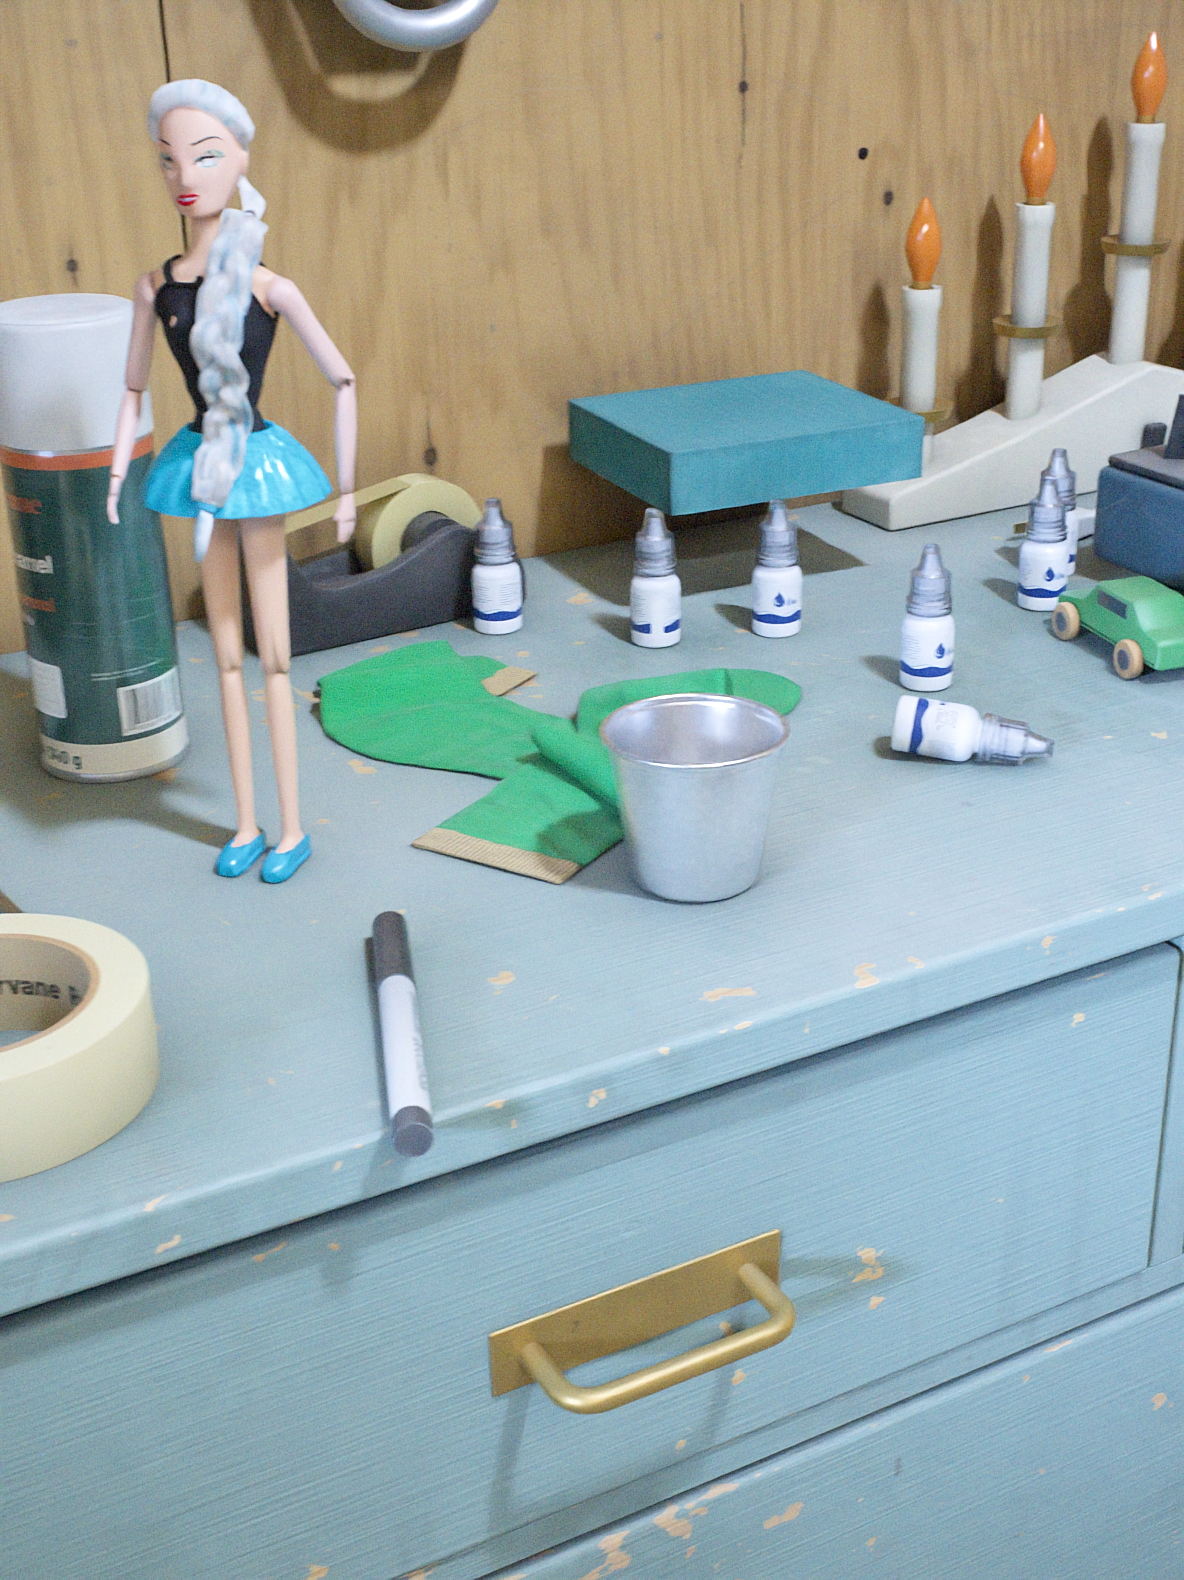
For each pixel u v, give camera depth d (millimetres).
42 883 801
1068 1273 854
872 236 1210
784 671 996
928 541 1182
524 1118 663
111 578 855
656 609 1019
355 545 1078
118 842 834
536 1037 688
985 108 1217
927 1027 766
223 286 702
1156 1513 950
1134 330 1254
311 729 940
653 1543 788
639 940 749
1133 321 1252
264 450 734
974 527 1205
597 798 856
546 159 1093
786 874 795
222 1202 617
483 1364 712
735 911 768
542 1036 688
